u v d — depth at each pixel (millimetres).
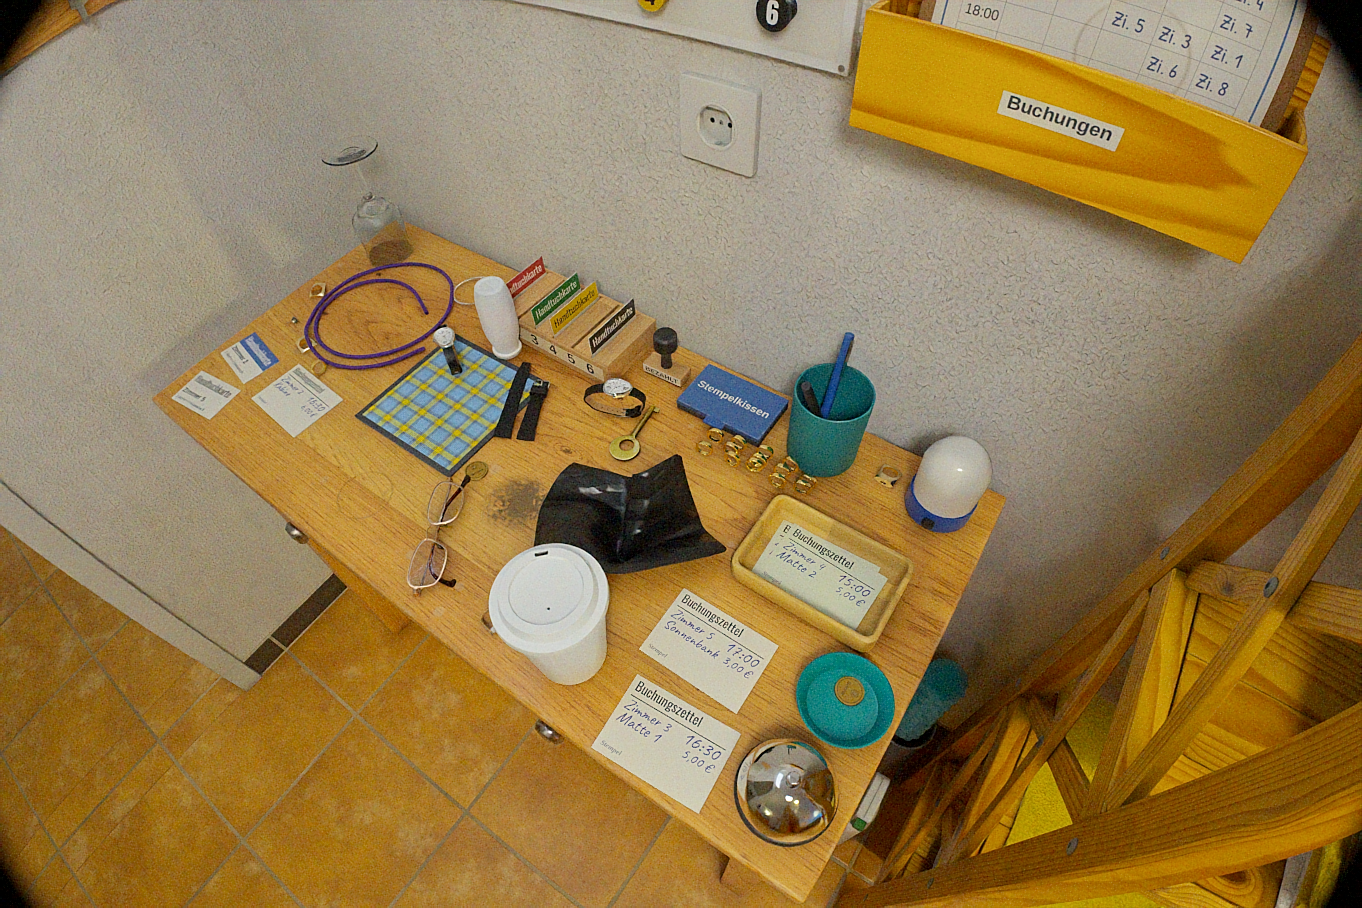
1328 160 355
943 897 596
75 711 1332
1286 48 308
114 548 990
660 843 1188
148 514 1020
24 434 803
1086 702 554
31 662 1397
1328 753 217
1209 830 271
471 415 791
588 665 573
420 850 1186
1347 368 343
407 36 767
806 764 515
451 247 991
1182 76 353
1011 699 778
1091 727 724
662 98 633
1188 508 601
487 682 1373
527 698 598
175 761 1277
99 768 1261
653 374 819
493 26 684
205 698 1356
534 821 1215
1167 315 495
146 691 1363
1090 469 642
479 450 764
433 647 1420
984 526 686
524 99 736
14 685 1362
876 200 581
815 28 492
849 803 538
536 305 814
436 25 728
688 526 689
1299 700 428
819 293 692
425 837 1199
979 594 887
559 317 812
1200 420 536
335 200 1063
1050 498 699
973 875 552
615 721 583
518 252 956
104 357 860
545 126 748
